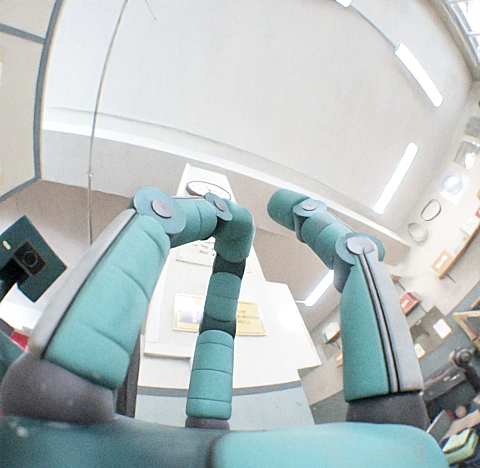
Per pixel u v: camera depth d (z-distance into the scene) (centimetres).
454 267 197.8
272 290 69.8
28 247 21.0
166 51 128.1
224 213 8.6
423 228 260.8
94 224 218.1
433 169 240.2
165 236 5.1
